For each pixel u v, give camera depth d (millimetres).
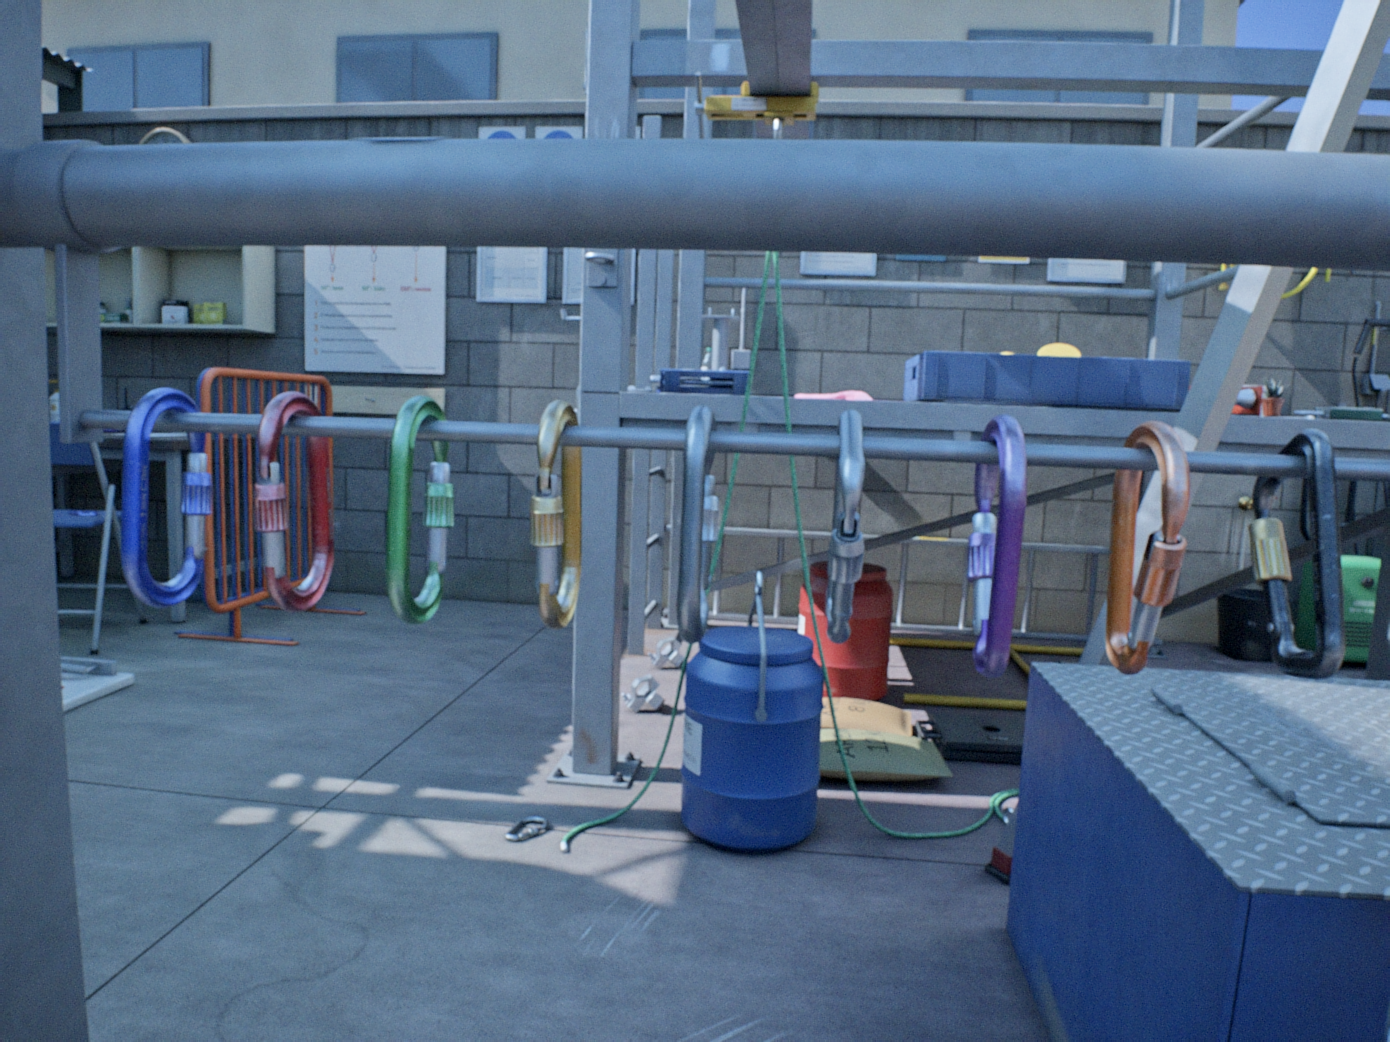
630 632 3503
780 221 397
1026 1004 1448
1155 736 1233
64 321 447
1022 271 3948
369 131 4190
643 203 399
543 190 402
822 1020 1398
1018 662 3521
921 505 4110
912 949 1599
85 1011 560
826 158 390
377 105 4148
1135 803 1088
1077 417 2076
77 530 4589
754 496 4188
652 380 2265
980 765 2491
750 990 1468
